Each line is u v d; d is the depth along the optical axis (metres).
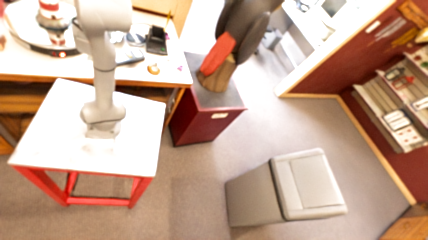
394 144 2.893
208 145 1.759
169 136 1.632
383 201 2.506
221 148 1.806
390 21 1.942
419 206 2.512
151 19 1.079
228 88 1.373
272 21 3.233
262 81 2.756
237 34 0.964
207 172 1.610
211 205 1.477
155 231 1.228
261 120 2.283
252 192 1.257
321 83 2.807
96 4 0.267
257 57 3.073
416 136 2.540
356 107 3.305
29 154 0.521
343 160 2.600
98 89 0.446
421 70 2.409
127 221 1.191
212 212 1.452
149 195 1.323
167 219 1.294
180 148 1.617
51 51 0.670
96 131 0.604
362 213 2.199
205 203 1.465
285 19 3.283
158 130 0.729
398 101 2.829
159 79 0.871
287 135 2.350
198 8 3.070
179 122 1.441
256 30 0.883
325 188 0.955
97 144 0.609
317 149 1.059
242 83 2.512
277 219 1.033
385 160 2.995
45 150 0.541
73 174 1.086
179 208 1.364
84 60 0.752
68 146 0.571
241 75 2.600
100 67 0.381
